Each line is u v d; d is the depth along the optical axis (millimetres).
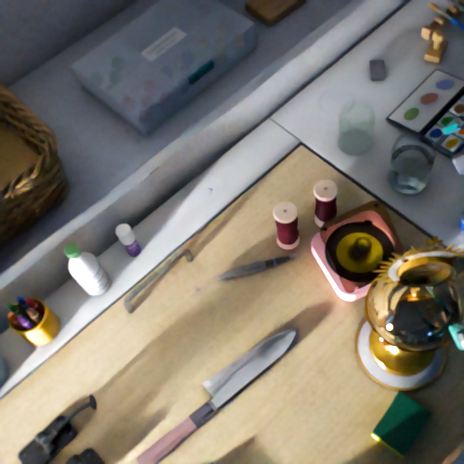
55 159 655
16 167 726
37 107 780
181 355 1035
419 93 1263
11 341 1073
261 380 1002
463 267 760
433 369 980
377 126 1243
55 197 689
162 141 737
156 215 1179
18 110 672
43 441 968
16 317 1003
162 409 992
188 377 1015
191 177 1230
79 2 803
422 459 923
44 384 1029
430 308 811
